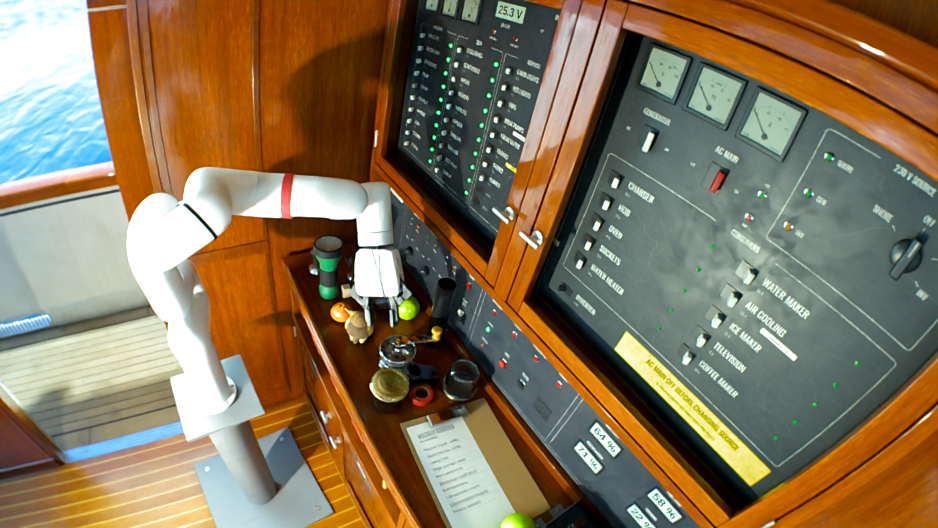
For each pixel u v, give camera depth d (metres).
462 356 1.078
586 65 0.543
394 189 1.146
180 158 0.938
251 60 0.900
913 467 0.328
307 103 1.054
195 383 0.870
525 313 0.775
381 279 0.848
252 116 0.988
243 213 0.693
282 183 0.693
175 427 1.530
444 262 1.088
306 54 0.968
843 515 0.415
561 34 0.563
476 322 1.014
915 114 0.227
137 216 0.646
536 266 0.726
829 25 0.266
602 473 0.729
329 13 0.932
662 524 0.611
